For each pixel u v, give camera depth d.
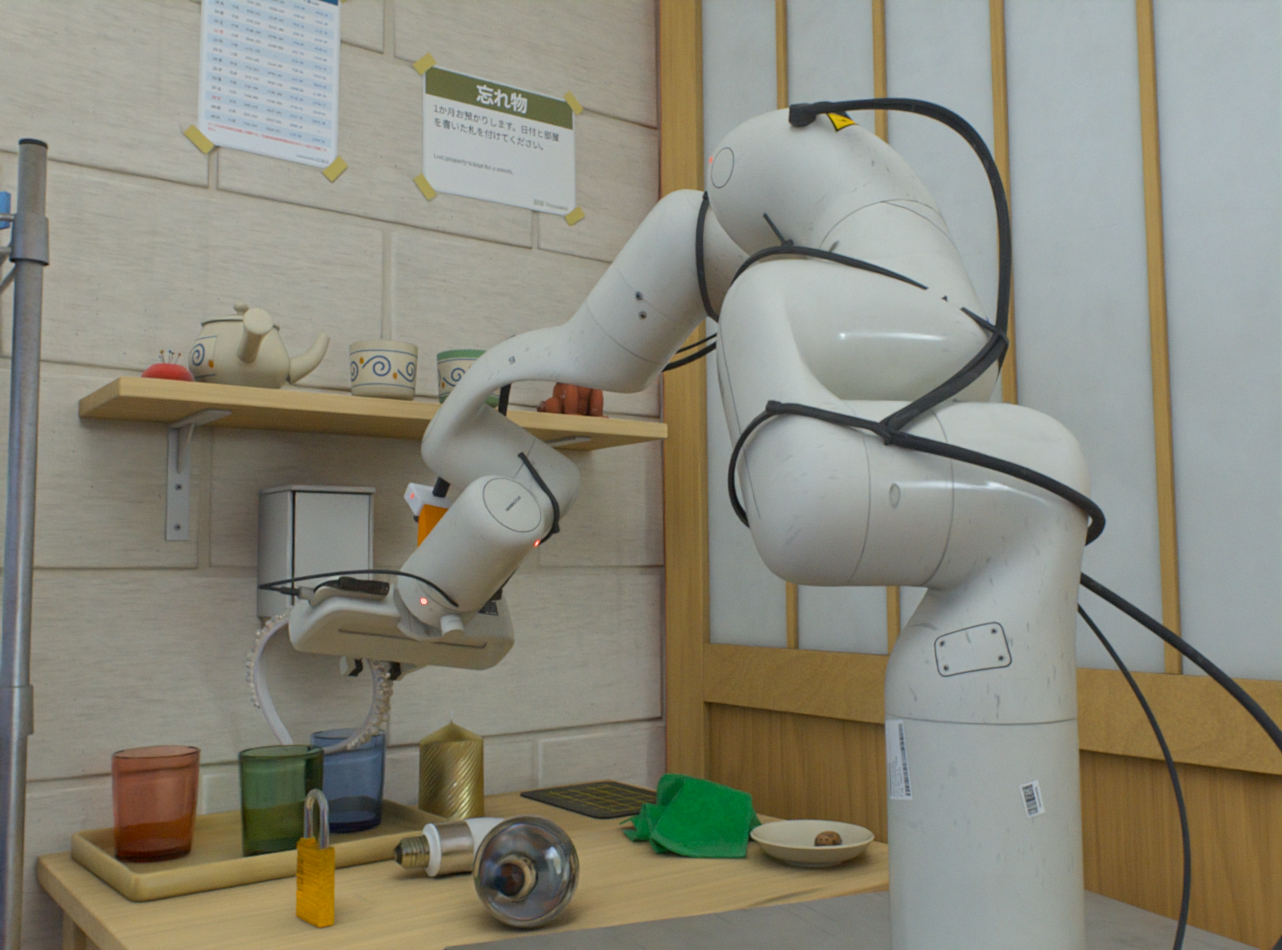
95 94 1.184
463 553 0.948
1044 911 0.553
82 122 1.175
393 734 1.326
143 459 1.187
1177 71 0.996
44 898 1.107
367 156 1.356
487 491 0.947
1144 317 1.010
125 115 1.200
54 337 1.146
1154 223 0.998
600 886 0.970
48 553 1.129
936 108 0.681
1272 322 0.924
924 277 0.652
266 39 1.292
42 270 0.862
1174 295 0.990
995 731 0.558
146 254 1.203
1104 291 1.042
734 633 1.418
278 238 1.287
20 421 0.843
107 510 1.163
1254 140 0.941
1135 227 1.021
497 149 1.460
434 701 1.359
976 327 0.645
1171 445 0.983
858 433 0.563
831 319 0.624
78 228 1.166
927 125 1.211
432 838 0.996
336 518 1.206
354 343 1.228
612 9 1.585
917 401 0.573
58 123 1.161
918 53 1.225
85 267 1.168
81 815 1.130
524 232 1.477
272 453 1.267
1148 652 0.995
